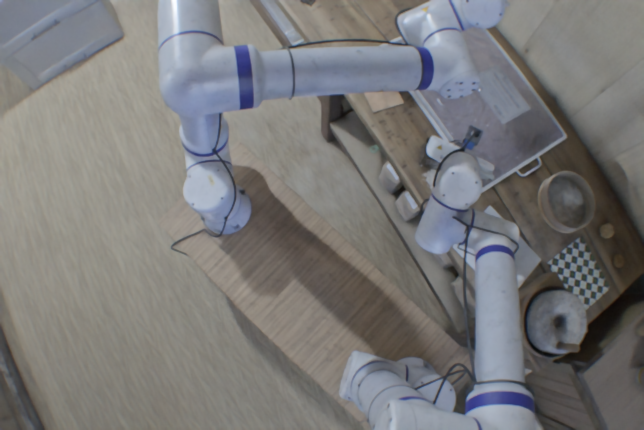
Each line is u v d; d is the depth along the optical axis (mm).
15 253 2050
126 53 2312
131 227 2089
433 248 969
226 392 1929
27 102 2249
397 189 1829
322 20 1477
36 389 1898
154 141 2188
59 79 2280
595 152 1365
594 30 1068
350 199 2130
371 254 2075
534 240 1314
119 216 2101
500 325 721
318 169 2161
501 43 1473
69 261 2047
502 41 1476
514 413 573
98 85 2266
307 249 1451
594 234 1320
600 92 1192
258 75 680
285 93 735
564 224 1237
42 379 1911
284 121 2215
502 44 1473
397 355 1381
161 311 2004
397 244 2086
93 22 2095
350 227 2101
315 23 1474
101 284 2026
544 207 1218
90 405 1893
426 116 1398
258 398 1926
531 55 1414
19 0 1625
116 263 2050
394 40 1454
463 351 1384
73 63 2287
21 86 2276
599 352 1203
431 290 1853
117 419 1884
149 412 1898
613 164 1303
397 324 1402
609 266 1297
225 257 1443
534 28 1315
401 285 2045
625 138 1186
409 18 847
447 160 923
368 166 1894
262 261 1441
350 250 1452
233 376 1946
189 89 652
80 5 1916
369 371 1037
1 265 2034
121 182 2139
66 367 1930
